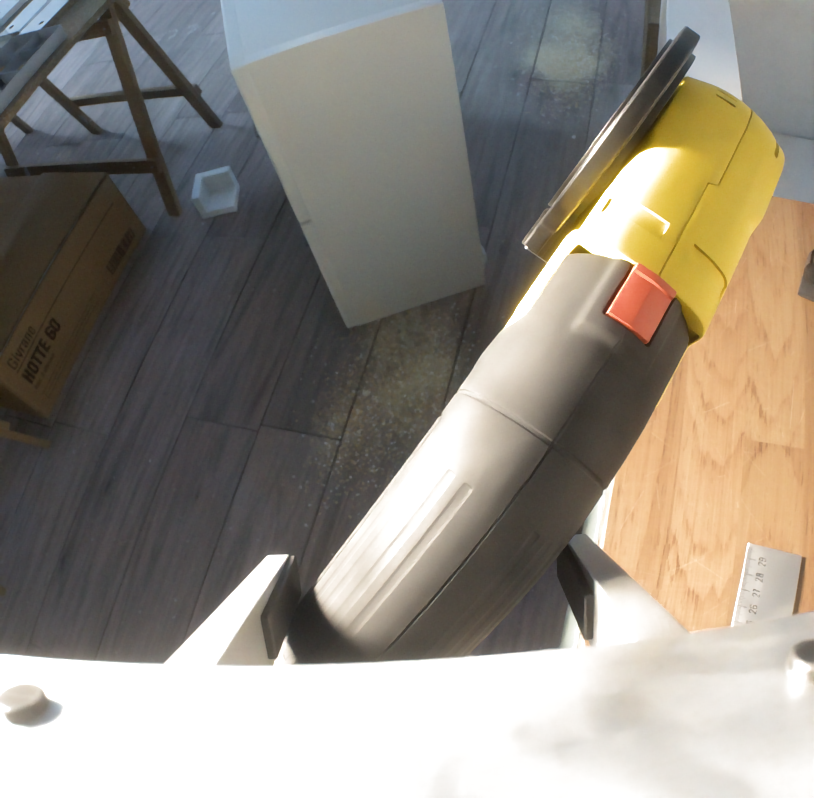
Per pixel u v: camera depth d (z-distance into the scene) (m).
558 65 1.966
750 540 0.376
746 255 0.468
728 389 0.423
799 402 0.409
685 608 0.366
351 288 1.490
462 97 1.955
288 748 0.056
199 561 1.405
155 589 1.390
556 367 0.131
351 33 0.953
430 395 1.495
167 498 1.489
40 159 2.265
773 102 0.989
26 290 1.537
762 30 0.875
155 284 1.808
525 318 0.142
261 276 1.746
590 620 0.132
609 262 0.139
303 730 0.058
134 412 1.617
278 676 0.068
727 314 0.448
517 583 0.133
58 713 0.060
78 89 2.469
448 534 0.129
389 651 0.136
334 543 1.375
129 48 2.547
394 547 0.135
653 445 0.415
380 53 0.999
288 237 1.795
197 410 1.585
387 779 0.051
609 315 0.133
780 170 0.158
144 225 1.937
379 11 0.957
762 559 0.367
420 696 0.063
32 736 0.056
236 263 1.785
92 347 1.746
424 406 1.485
